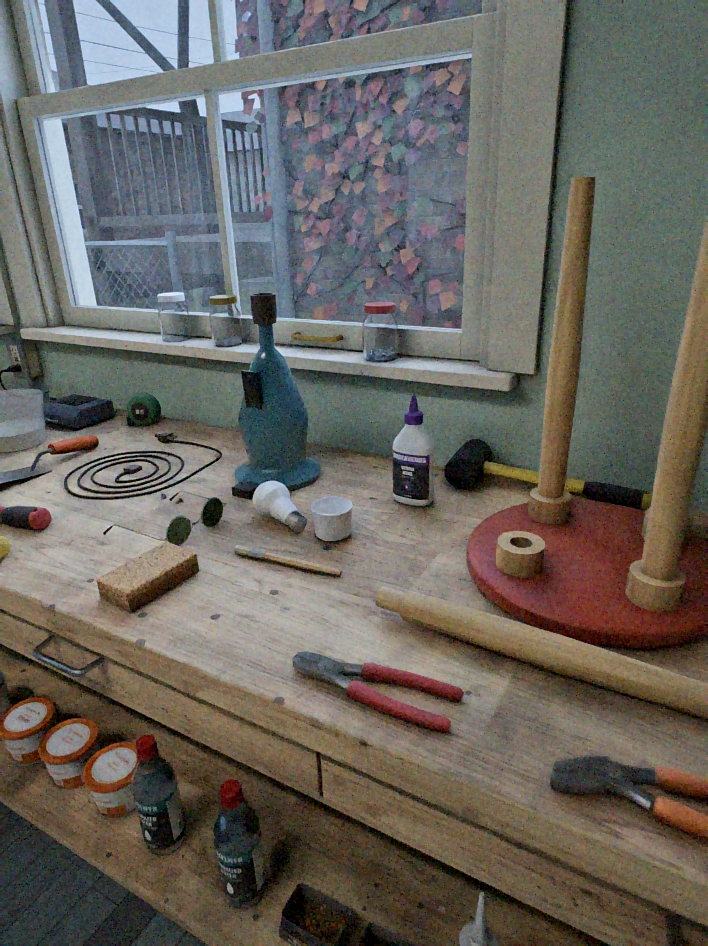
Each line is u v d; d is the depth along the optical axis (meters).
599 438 1.016
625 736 0.541
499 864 0.577
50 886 1.336
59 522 0.957
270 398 0.998
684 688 0.552
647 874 0.446
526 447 1.084
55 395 1.712
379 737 0.549
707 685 0.553
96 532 0.923
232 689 0.622
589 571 0.730
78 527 0.940
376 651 0.655
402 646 0.662
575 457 1.047
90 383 1.617
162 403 1.508
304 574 0.799
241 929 1.011
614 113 0.847
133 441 1.291
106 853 1.139
